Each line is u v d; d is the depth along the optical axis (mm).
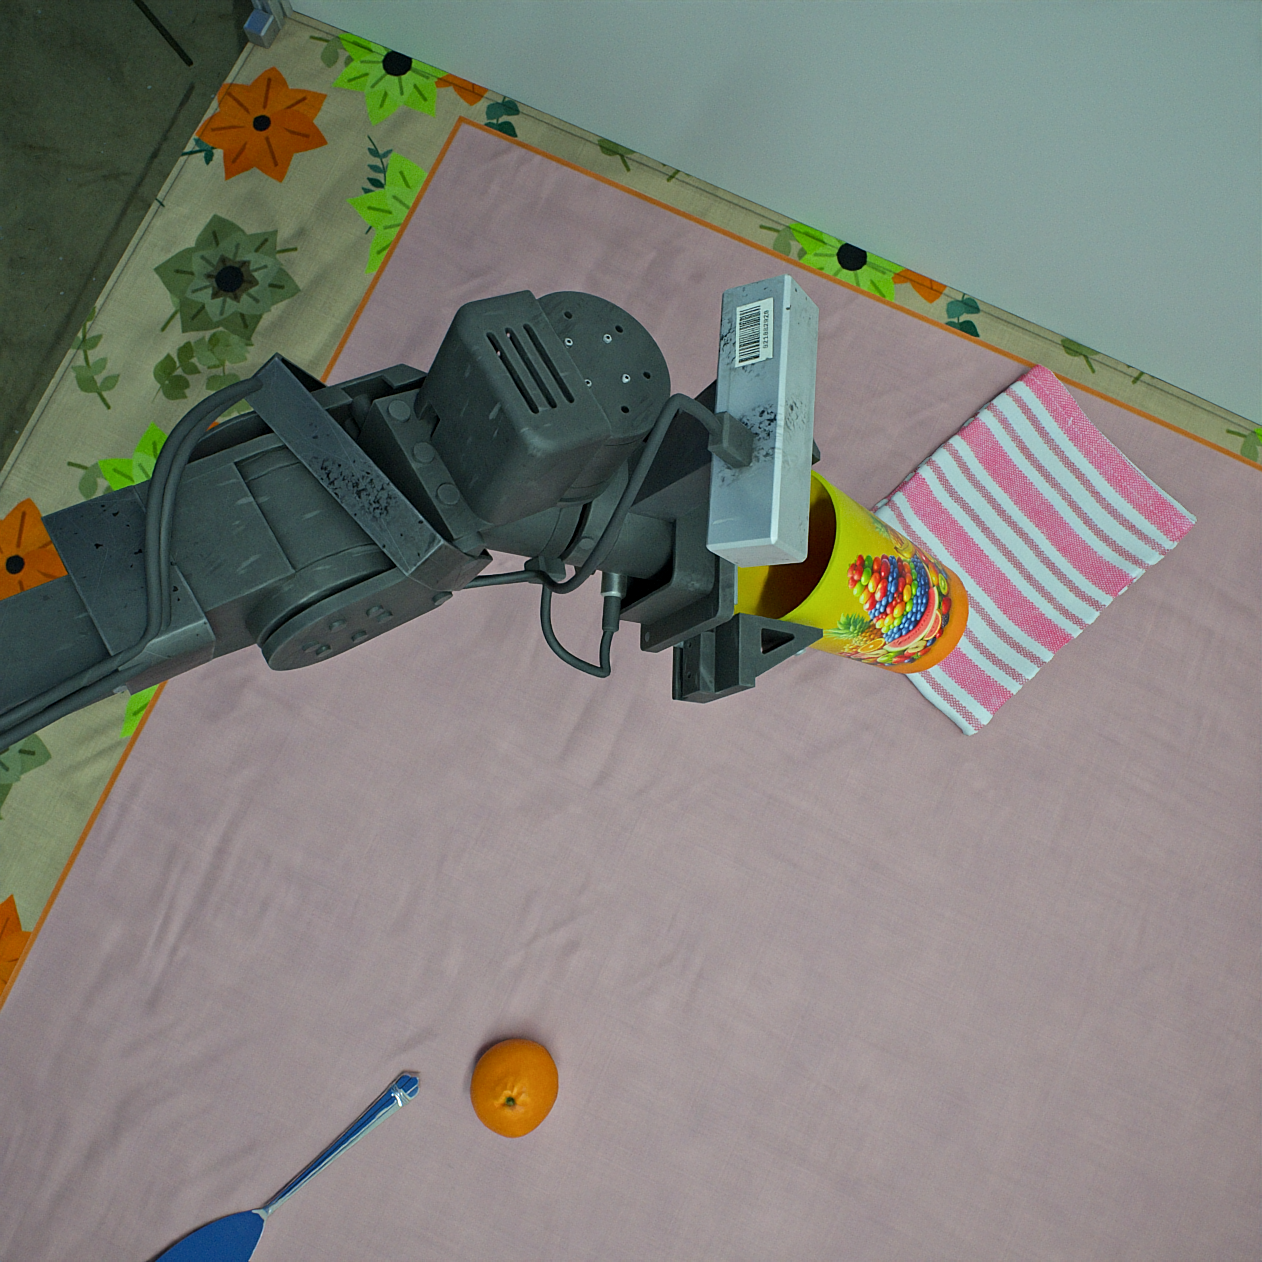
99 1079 686
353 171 778
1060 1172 688
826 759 723
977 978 705
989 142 613
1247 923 713
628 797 717
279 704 722
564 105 766
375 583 329
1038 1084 696
